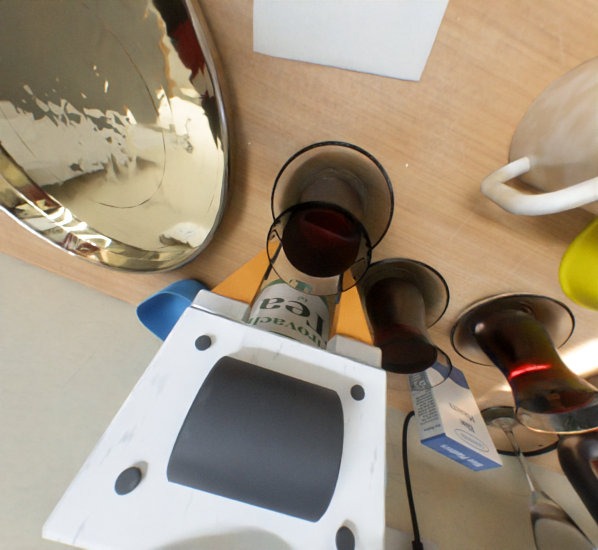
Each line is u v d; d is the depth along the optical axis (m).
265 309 0.208
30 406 0.229
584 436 0.238
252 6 0.145
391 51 0.144
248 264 0.141
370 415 0.091
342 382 0.095
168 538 0.061
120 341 0.304
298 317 0.204
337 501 0.073
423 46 0.140
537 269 0.206
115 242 0.274
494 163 0.168
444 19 0.134
